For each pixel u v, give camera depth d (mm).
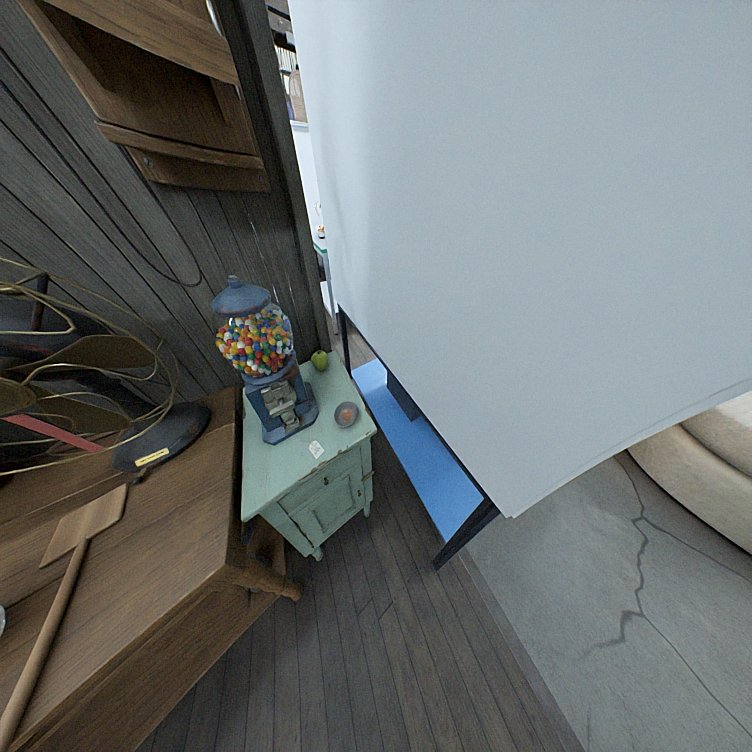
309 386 692
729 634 942
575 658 842
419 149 361
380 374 1514
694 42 172
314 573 954
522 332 288
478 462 446
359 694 766
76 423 387
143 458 499
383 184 473
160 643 710
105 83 326
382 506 1128
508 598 912
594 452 263
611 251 208
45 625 368
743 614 981
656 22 180
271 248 595
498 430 373
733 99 167
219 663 830
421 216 394
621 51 190
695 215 180
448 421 501
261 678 799
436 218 364
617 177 198
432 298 429
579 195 216
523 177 246
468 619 869
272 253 602
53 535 448
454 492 957
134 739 629
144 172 435
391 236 499
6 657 364
